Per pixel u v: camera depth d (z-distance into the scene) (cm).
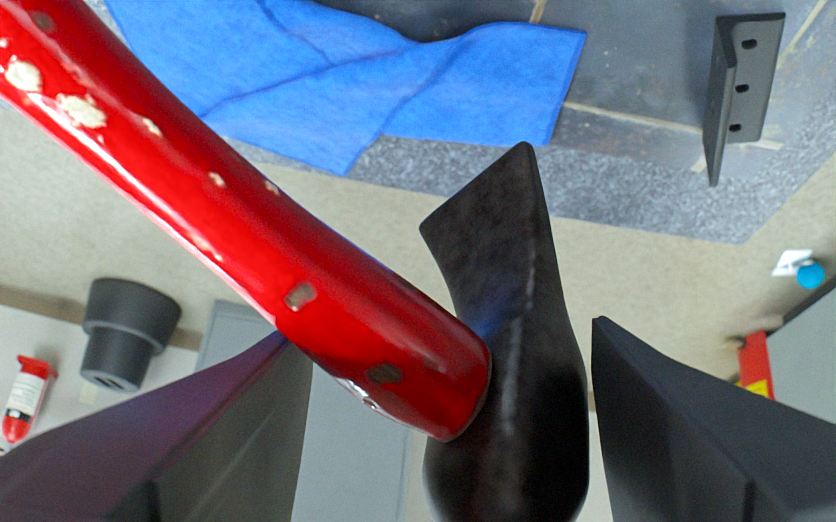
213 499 8.0
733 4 38.3
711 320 271.5
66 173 224.0
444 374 11.4
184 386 9.3
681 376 10.0
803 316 239.3
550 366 12.8
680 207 53.8
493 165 17.4
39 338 298.3
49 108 9.8
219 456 8.3
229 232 10.6
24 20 9.6
